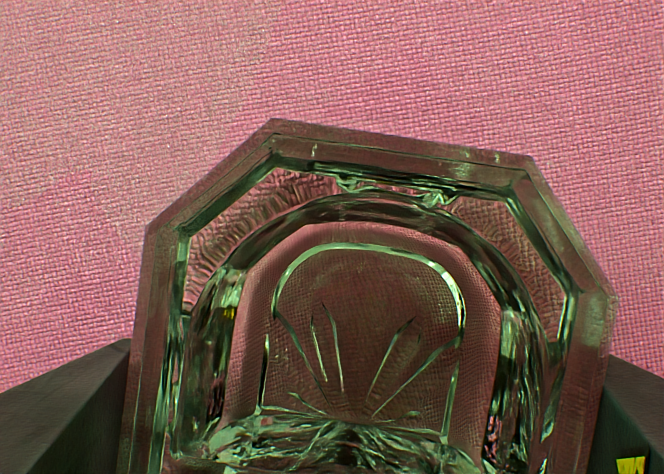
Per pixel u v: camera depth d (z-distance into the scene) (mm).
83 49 136
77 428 106
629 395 111
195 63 136
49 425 102
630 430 104
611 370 121
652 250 137
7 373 144
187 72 136
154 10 135
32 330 143
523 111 135
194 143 138
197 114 137
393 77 135
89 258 141
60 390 113
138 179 139
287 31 135
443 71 135
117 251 140
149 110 137
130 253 140
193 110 137
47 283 141
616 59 134
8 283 142
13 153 139
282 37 135
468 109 135
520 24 133
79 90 137
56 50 137
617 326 139
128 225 140
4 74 137
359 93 136
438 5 134
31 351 143
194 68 136
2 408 107
